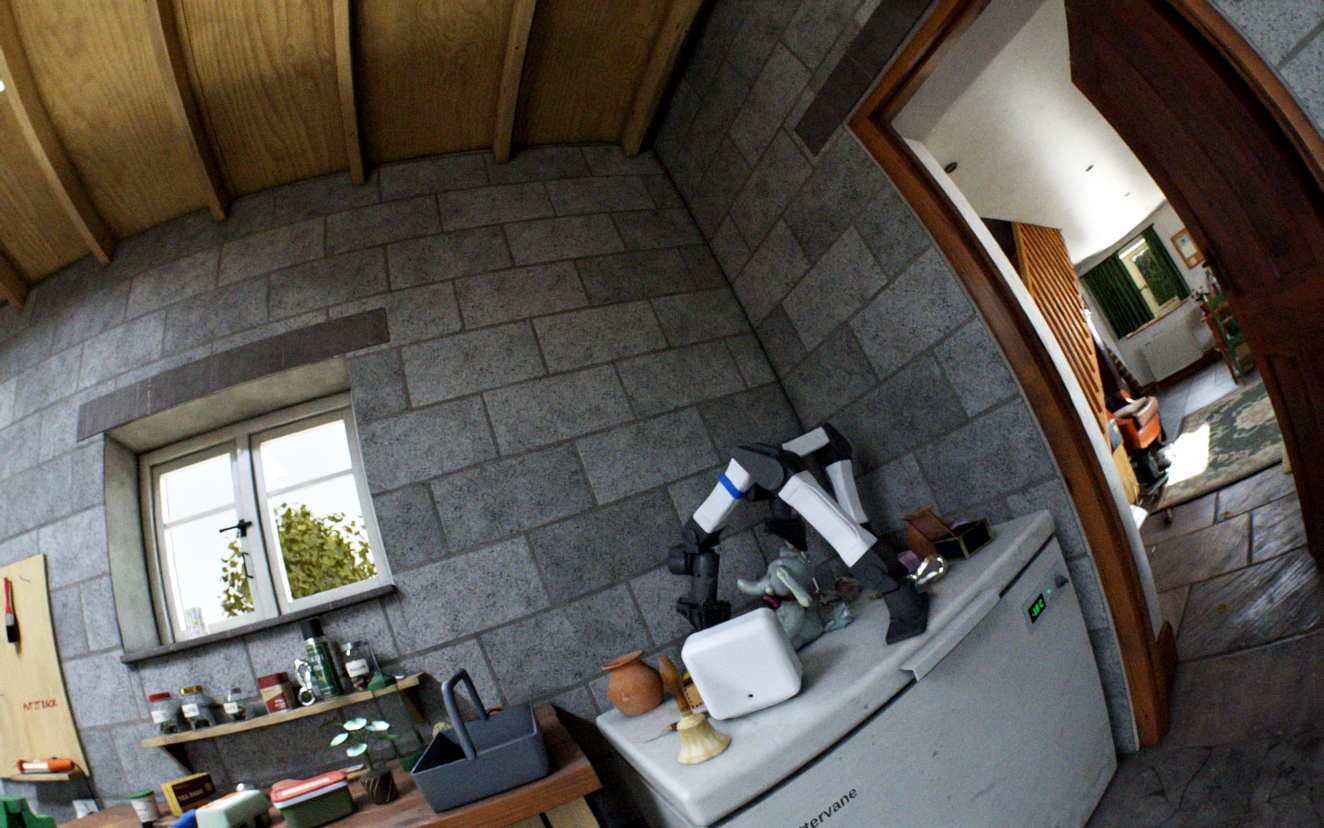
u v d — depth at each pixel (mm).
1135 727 800
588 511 1411
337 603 1022
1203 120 594
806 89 1319
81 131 567
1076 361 2562
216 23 695
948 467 1282
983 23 947
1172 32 480
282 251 1324
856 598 1129
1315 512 658
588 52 1574
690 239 1996
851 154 1273
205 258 1186
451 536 1237
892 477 1480
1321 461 594
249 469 1243
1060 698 758
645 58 1701
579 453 1470
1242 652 730
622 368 1637
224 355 1125
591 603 1307
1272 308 678
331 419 1445
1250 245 670
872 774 574
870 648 743
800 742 560
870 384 1472
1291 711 403
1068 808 655
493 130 1746
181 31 624
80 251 880
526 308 1595
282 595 1170
